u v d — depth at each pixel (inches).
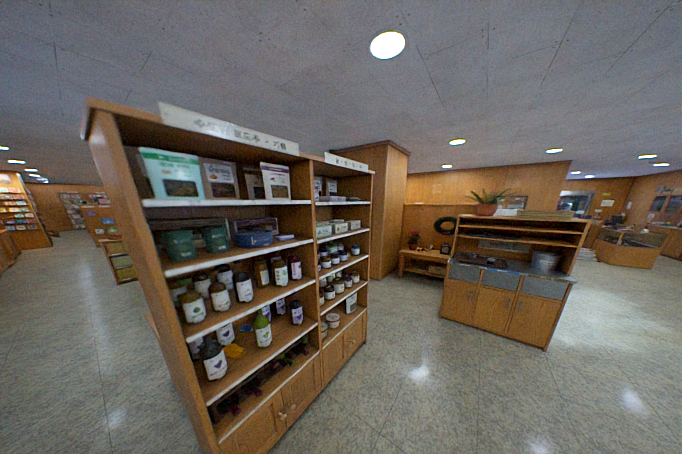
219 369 29.24
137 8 31.06
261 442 36.38
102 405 48.65
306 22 33.55
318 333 44.77
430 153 126.56
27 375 57.09
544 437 41.91
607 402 49.15
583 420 45.13
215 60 42.57
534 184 163.53
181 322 26.03
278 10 31.43
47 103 61.09
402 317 85.13
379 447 40.26
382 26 34.35
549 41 37.65
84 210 202.64
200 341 32.52
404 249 130.38
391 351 65.92
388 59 42.36
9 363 61.33
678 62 43.46
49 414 46.62
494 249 80.44
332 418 45.65
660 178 214.22
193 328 24.80
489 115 70.30
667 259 167.93
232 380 29.54
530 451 39.57
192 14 32.07
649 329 76.91
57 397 50.66
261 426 35.67
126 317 85.52
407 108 64.85
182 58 41.95
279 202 30.03
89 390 52.52
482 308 73.70
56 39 36.97
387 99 59.07
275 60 42.60
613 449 39.87
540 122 76.68
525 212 63.80
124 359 62.80
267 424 36.84
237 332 40.34
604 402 49.15
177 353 23.16
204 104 61.91
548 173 157.27
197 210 33.01
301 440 41.46
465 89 53.84
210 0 29.84
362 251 59.81
